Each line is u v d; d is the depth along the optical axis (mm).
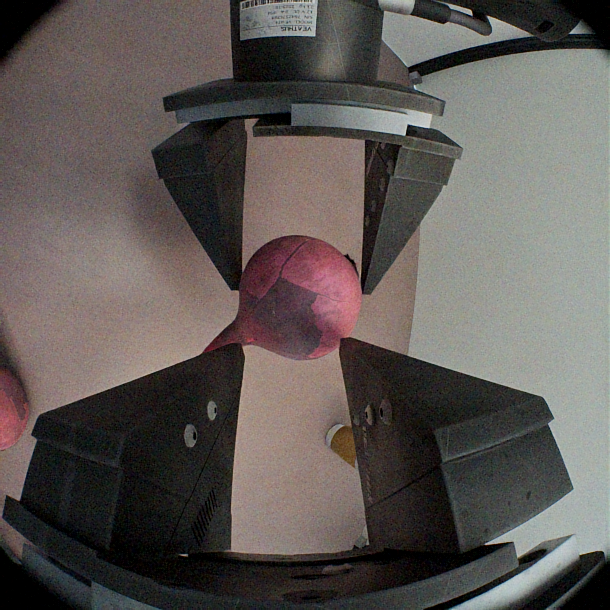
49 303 148
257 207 278
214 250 128
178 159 86
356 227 393
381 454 56
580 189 268
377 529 55
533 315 355
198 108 72
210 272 251
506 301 397
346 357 106
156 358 221
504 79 336
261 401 307
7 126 82
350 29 53
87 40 102
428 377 55
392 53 450
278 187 293
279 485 340
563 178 292
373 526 59
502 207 398
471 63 387
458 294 473
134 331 205
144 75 162
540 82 271
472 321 448
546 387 322
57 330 155
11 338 122
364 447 75
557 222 314
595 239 257
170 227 218
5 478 92
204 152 85
